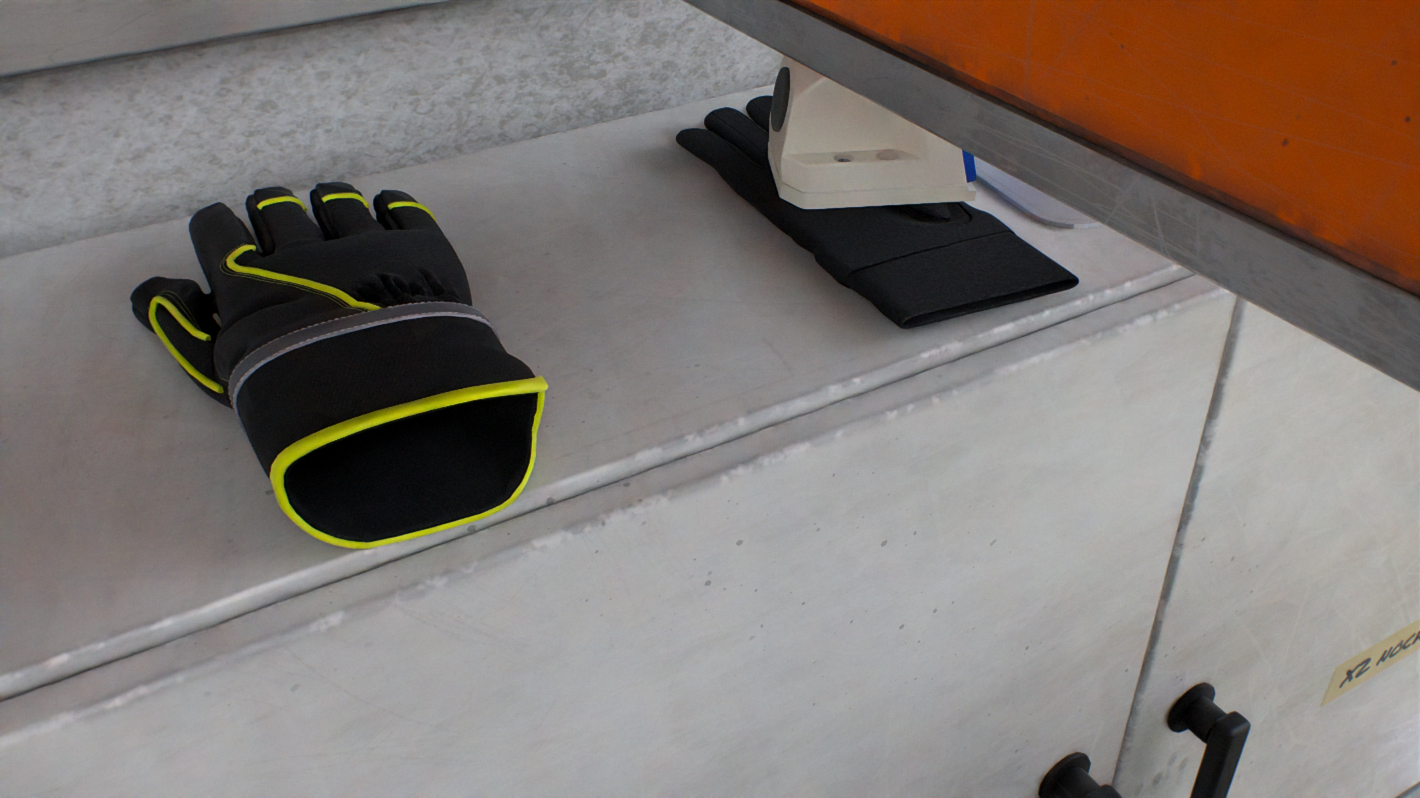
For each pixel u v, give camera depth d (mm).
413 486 416
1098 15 240
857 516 481
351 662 387
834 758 560
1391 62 191
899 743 583
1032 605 582
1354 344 218
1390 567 785
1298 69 206
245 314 456
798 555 475
